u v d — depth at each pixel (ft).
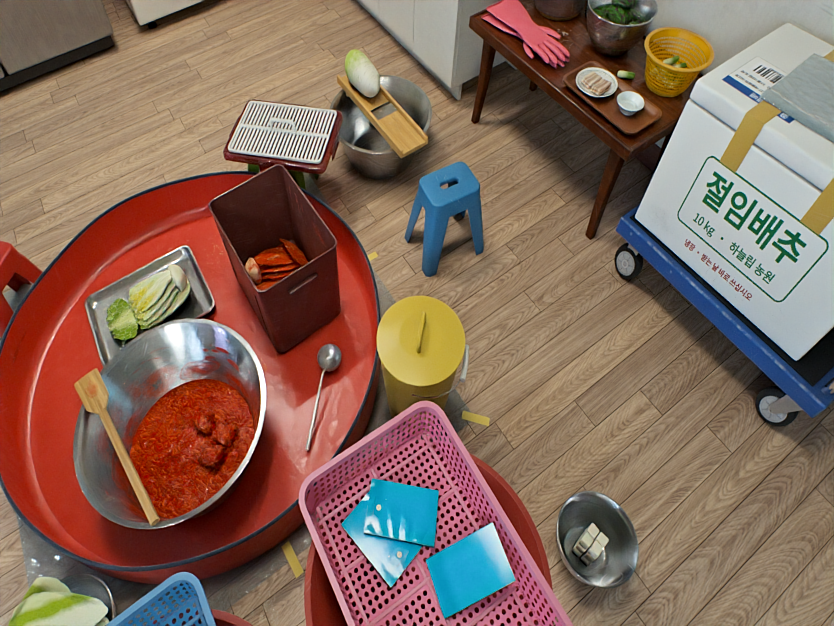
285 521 3.688
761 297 3.864
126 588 3.809
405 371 3.567
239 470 3.574
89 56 7.291
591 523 3.623
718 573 3.705
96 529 4.021
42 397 4.615
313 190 5.787
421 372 3.554
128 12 7.838
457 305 4.943
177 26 7.589
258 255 4.958
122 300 4.977
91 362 4.776
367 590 3.074
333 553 3.184
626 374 4.512
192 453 4.170
